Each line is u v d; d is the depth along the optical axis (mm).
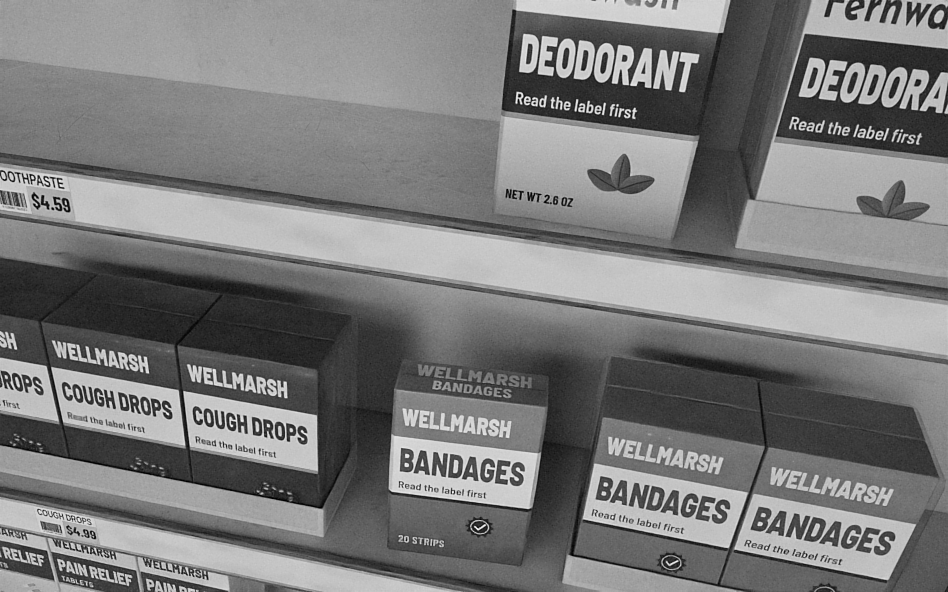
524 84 371
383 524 558
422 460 497
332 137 480
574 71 363
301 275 609
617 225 395
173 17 529
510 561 533
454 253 399
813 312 378
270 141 469
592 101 368
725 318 388
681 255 378
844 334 381
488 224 392
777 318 383
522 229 389
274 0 511
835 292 371
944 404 559
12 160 423
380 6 500
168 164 433
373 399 654
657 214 388
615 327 579
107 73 554
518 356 607
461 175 445
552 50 361
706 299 385
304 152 459
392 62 516
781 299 378
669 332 572
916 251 375
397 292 600
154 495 557
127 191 418
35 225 633
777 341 560
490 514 513
